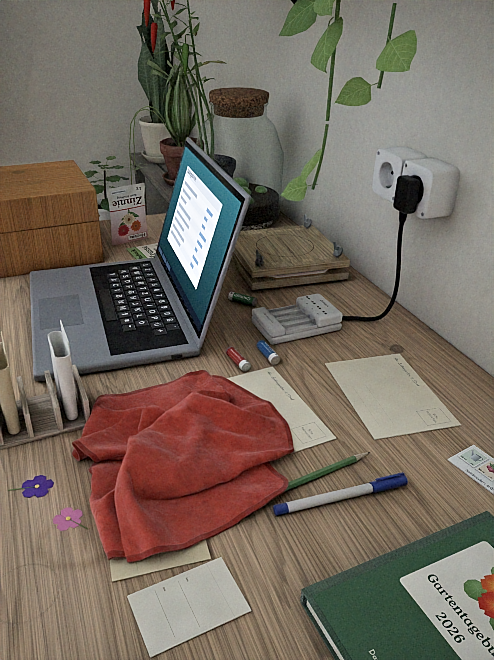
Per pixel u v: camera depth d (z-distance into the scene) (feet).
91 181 6.350
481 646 1.503
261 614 1.635
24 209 3.288
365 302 3.231
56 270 3.400
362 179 3.383
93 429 2.212
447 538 1.794
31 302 3.071
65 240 3.467
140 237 3.949
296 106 3.986
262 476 2.076
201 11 5.410
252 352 2.781
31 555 1.790
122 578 1.721
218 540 1.848
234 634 1.584
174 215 3.302
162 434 2.169
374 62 3.085
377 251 3.366
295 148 4.108
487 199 2.507
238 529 1.886
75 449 2.118
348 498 1.993
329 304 2.989
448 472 2.120
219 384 2.493
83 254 3.553
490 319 2.613
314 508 1.966
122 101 6.377
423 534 1.880
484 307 2.635
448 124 2.650
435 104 2.707
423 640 1.514
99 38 6.006
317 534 1.874
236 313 3.103
